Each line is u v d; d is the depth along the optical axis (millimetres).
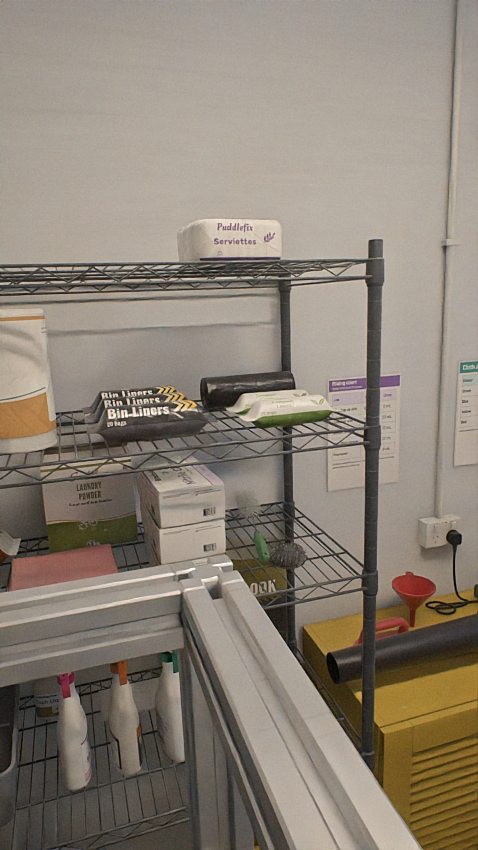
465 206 1451
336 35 1265
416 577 1548
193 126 1213
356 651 1252
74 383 1247
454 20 1341
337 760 212
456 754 1241
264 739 223
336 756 214
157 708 1149
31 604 340
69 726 1053
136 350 1273
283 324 1325
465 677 1316
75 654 329
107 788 1481
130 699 1096
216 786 379
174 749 1120
